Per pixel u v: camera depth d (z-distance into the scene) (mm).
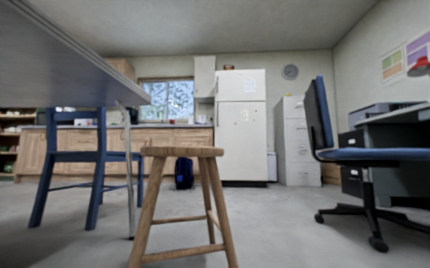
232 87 2429
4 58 525
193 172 2530
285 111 2488
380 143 1489
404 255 752
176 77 3348
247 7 2302
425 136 1471
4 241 884
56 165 2697
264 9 2332
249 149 2325
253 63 3244
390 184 1452
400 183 1448
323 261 683
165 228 986
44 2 2320
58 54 493
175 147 470
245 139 2343
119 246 793
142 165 1432
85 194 1879
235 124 2371
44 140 2752
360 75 2503
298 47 3131
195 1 2219
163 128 2630
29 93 803
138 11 2384
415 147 1467
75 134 2735
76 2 2292
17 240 889
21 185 2561
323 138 937
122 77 674
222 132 2376
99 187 1022
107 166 2638
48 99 880
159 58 3396
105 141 1069
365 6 2330
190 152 475
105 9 2372
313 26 2637
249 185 2311
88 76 621
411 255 754
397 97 1980
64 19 2574
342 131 2885
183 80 3398
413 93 1824
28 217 1211
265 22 2553
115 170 2620
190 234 910
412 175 1448
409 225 866
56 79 651
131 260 419
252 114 2370
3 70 597
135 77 3393
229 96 2419
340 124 2935
